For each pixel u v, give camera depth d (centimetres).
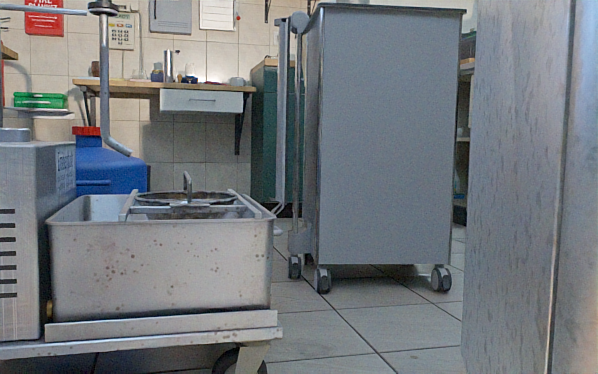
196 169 329.8
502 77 75.8
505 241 70.0
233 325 88.3
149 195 112.6
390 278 178.7
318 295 157.6
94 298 83.6
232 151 334.5
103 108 103.8
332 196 157.9
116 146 105.1
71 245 81.8
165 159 324.5
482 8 95.6
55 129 307.1
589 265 44.0
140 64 315.6
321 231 158.6
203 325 87.0
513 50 69.5
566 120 48.8
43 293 84.7
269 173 297.0
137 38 313.9
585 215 44.2
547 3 54.7
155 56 317.4
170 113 318.0
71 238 81.7
